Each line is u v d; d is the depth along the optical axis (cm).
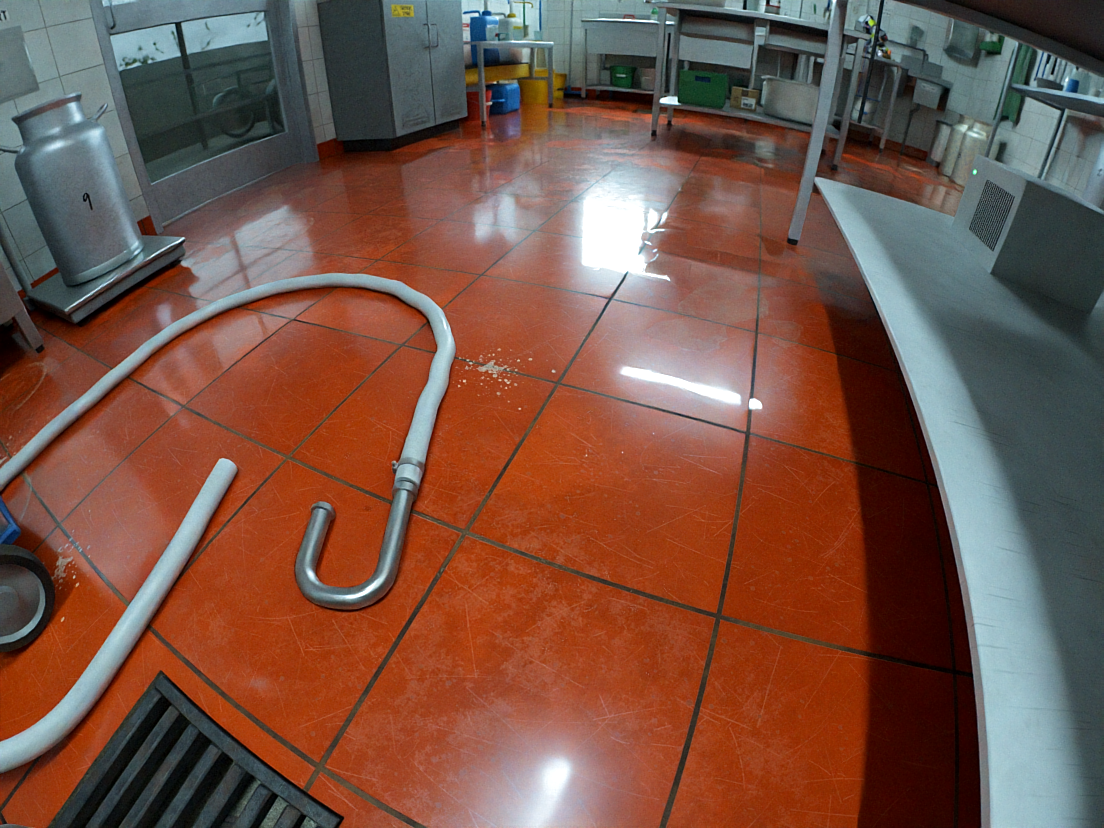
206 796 41.1
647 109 392.5
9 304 84.1
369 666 46.5
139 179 150.1
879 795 33.3
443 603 52.7
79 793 29.5
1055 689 20.2
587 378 83.8
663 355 89.1
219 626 48.1
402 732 41.3
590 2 404.6
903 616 48.3
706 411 77.3
